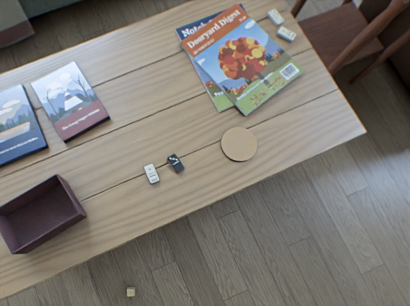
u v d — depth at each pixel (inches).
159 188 19.65
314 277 35.09
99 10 42.41
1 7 32.87
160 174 19.85
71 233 18.99
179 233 36.00
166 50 21.80
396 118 39.41
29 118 20.02
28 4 35.41
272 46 21.50
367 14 38.54
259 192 37.15
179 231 36.05
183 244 35.74
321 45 34.30
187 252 35.55
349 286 34.92
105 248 18.82
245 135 20.27
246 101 20.57
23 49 40.99
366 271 35.29
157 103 20.92
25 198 18.22
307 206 36.84
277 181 37.47
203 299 34.46
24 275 18.43
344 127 20.68
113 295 34.46
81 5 42.55
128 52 21.73
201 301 34.41
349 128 20.67
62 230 18.57
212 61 21.20
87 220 19.17
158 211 19.34
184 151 20.20
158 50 21.79
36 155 20.04
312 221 36.46
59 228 17.63
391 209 36.87
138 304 34.28
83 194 19.52
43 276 18.43
